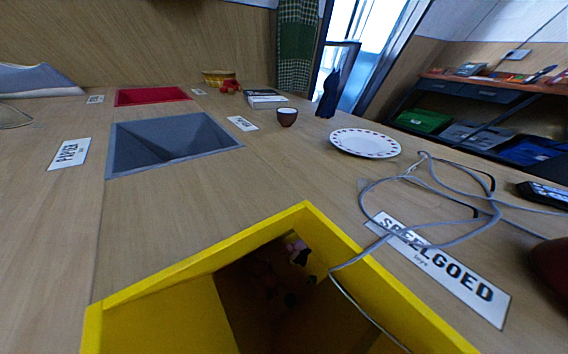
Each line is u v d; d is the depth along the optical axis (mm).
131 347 114
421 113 2115
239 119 418
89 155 262
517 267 152
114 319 116
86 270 134
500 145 1750
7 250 143
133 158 319
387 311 178
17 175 218
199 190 212
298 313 531
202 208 189
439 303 127
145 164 354
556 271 129
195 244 155
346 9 1566
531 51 1360
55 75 462
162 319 150
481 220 188
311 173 252
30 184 206
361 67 1678
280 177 242
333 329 362
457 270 147
